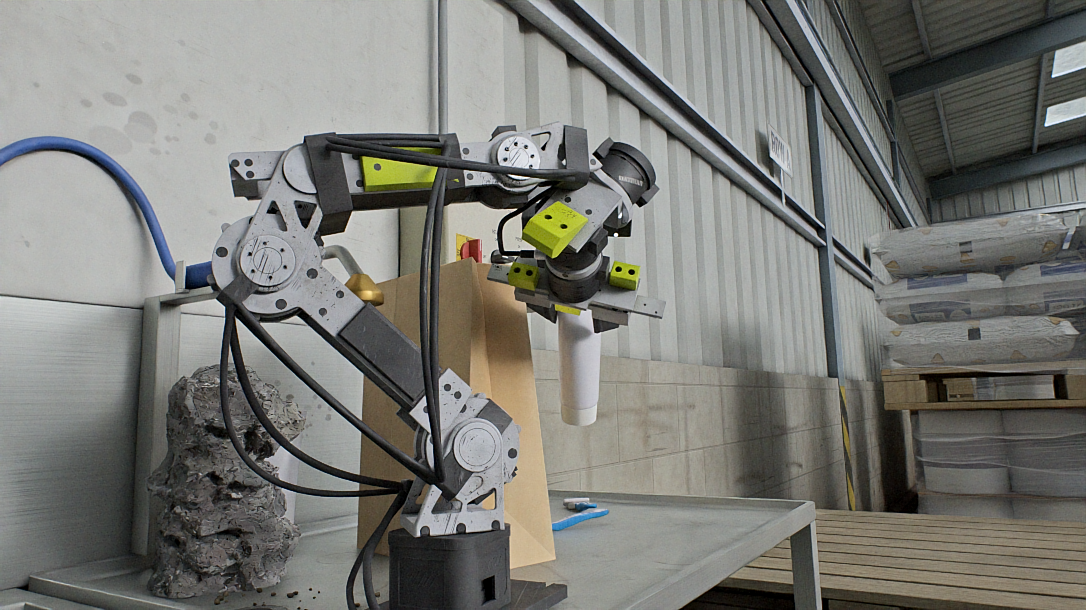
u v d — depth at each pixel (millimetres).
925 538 1765
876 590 1303
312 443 1132
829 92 5331
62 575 808
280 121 1154
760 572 1463
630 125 2477
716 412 2748
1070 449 2352
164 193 979
